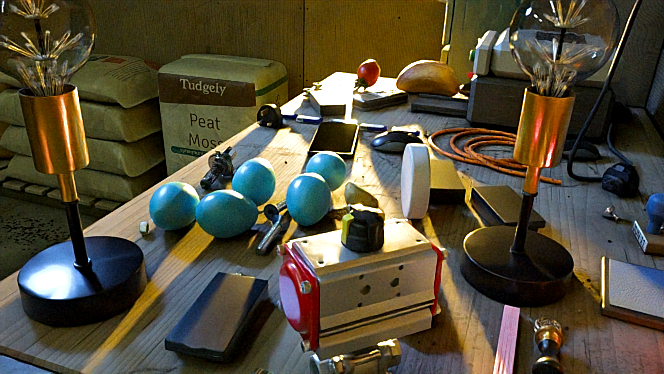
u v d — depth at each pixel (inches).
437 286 16.13
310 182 27.02
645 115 47.63
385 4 84.48
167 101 85.54
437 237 27.02
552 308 22.07
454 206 30.22
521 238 23.07
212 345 18.06
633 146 40.18
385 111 46.26
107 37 104.70
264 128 41.25
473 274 22.90
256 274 23.60
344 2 86.52
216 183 31.99
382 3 84.57
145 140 93.61
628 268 24.10
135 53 103.97
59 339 19.51
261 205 29.59
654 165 36.83
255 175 28.12
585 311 21.96
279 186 31.89
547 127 20.24
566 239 27.25
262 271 23.83
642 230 26.83
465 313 21.60
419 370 18.67
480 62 40.50
